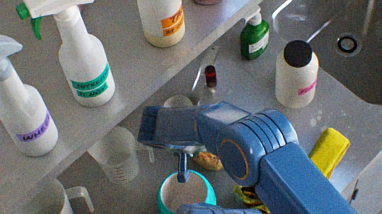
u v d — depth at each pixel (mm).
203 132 1143
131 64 1187
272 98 1707
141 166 1650
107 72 1106
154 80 1168
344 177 1595
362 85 1990
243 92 1722
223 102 1169
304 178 1022
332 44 2061
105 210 1605
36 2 934
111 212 1602
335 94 1698
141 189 1623
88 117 1146
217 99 1718
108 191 1627
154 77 1171
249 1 1230
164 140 1270
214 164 1606
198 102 1715
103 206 1610
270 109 1092
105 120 1140
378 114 1663
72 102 1161
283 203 1017
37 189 1114
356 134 1643
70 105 1159
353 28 2084
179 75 1759
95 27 1230
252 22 1660
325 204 999
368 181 1840
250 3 1238
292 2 1859
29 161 1116
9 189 1096
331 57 2042
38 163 1113
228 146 1067
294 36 1998
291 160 1039
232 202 1590
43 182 1114
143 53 1195
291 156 1043
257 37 1694
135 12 1238
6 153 1127
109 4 1251
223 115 1129
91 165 1662
